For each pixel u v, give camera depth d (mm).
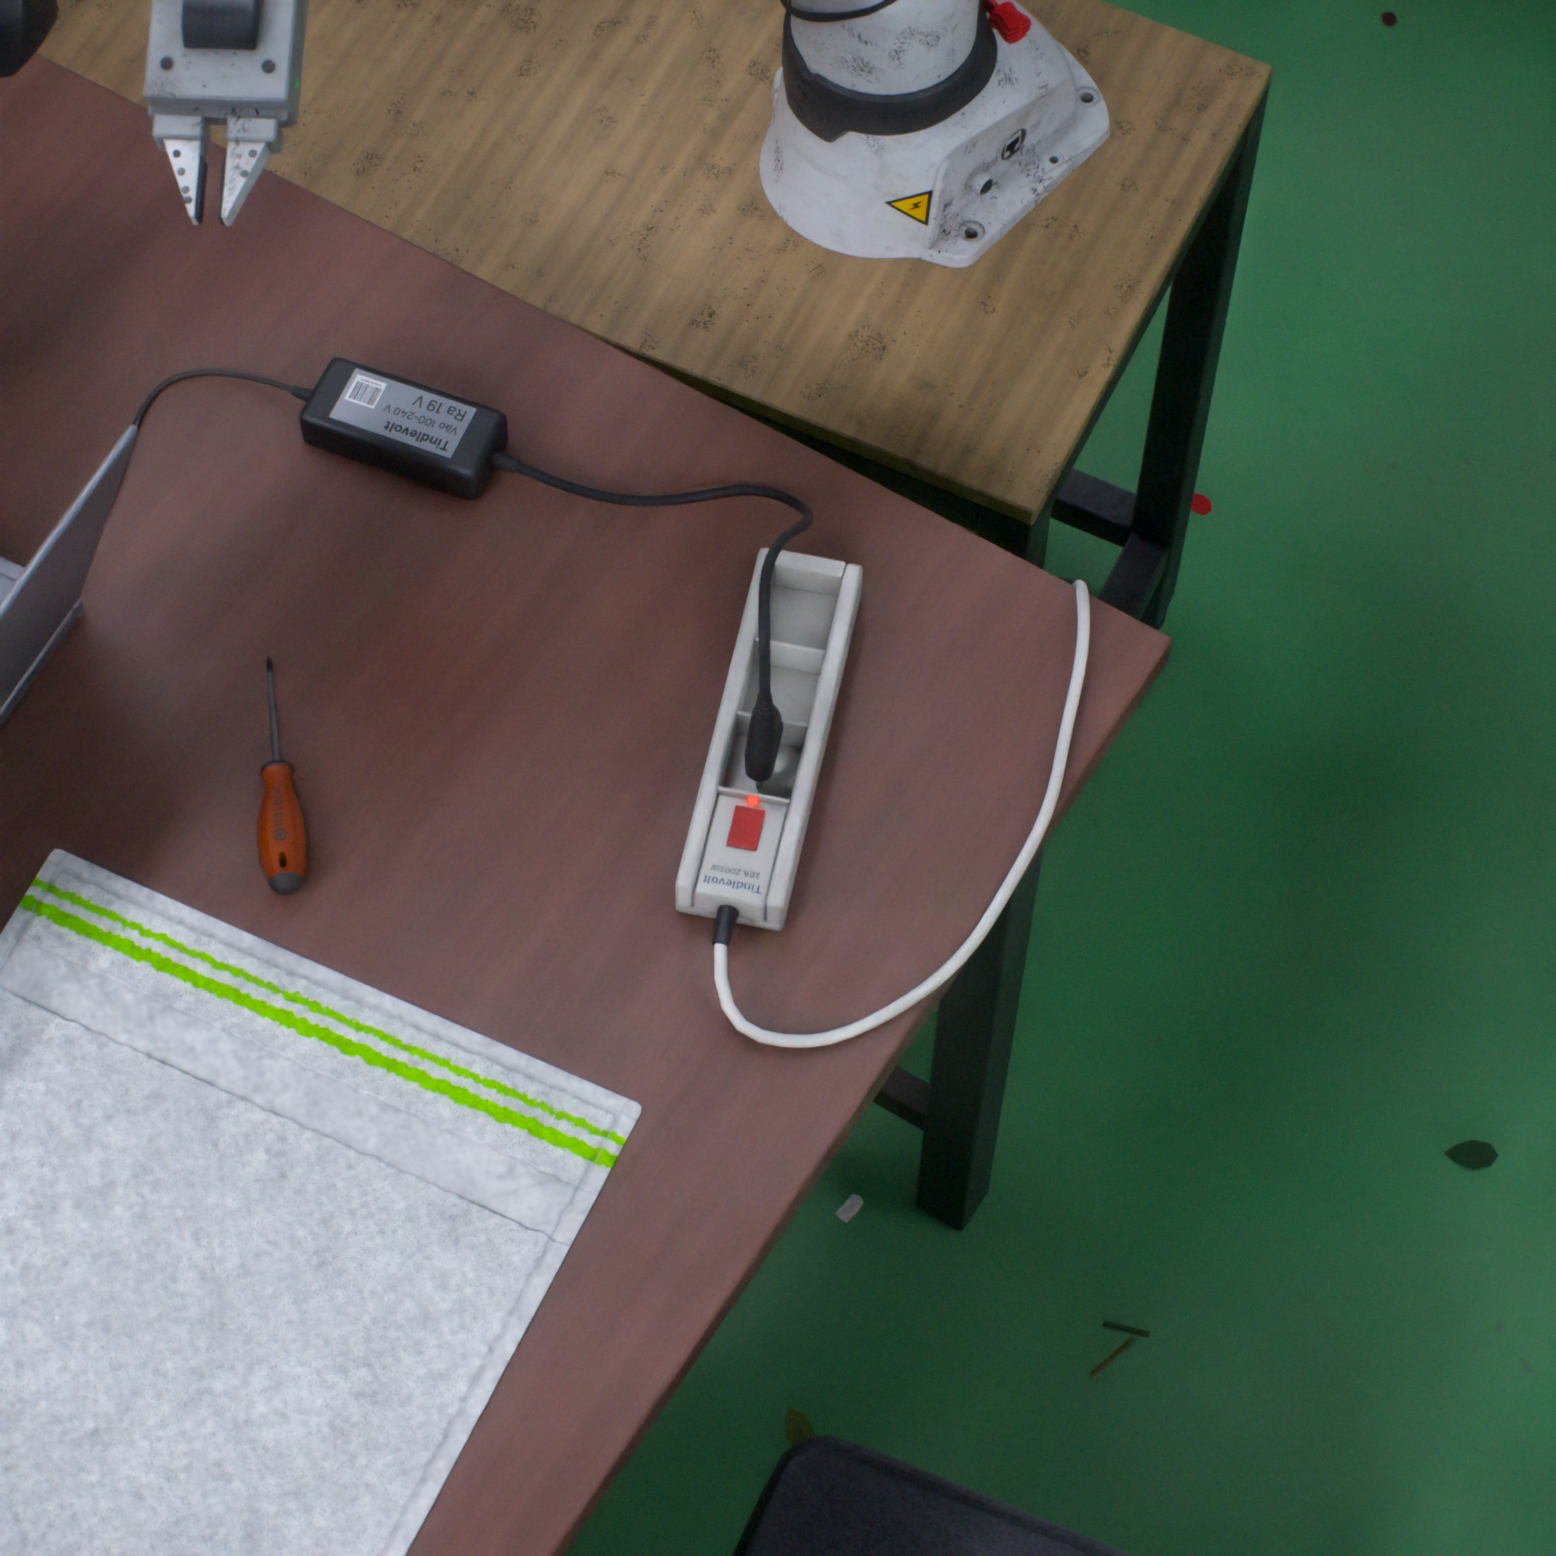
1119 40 2513
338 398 2230
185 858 2122
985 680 2184
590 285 2411
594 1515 2730
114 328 2288
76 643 2185
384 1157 2039
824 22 2272
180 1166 2034
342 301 2299
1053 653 2193
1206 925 2958
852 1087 2066
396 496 2235
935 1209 2819
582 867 2124
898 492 2390
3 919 2102
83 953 2092
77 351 2279
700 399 2270
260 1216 2022
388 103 2477
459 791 2145
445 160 2456
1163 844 2990
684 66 2495
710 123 2473
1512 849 2994
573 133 2467
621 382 2274
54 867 2116
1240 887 2974
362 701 2171
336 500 2233
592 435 2257
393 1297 2003
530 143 2463
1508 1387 2786
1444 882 2979
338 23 2508
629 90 2485
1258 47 3364
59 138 2355
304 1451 1962
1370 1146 2874
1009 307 2409
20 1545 1934
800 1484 2271
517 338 2288
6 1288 1999
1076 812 3002
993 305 2410
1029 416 2371
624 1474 2745
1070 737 2157
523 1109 2054
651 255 2423
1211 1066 2903
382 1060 2066
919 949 2105
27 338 2283
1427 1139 2878
